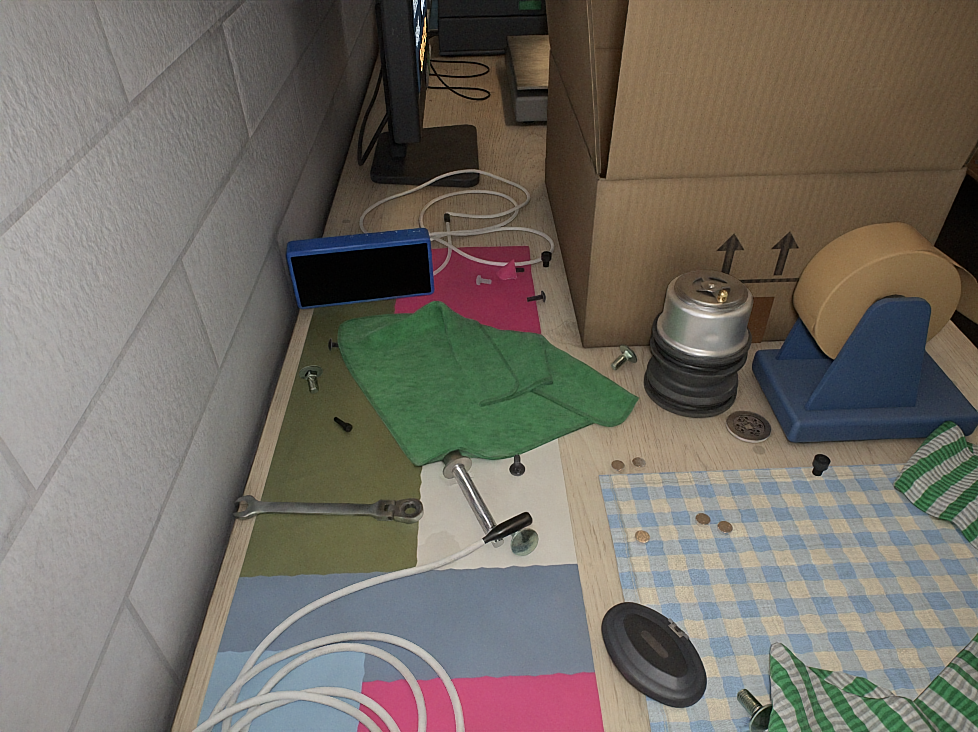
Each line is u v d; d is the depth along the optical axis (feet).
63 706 1.145
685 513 1.869
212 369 1.846
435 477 1.986
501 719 1.461
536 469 2.004
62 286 1.186
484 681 1.524
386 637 1.589
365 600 1.683
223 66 2.012
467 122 4.157
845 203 2.117
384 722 1.449
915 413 2.023
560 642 1.592
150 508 1.472
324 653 1.569
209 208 1.879
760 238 2.183
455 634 1.611
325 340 2.495
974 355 2.381
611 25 3.050
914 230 1.856
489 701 1.491
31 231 1.111
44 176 1.155
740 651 1.567
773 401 2.143
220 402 1.890
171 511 1.572
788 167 2.033
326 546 1.806
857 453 2.037
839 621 1.620
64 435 1.173
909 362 1.932
